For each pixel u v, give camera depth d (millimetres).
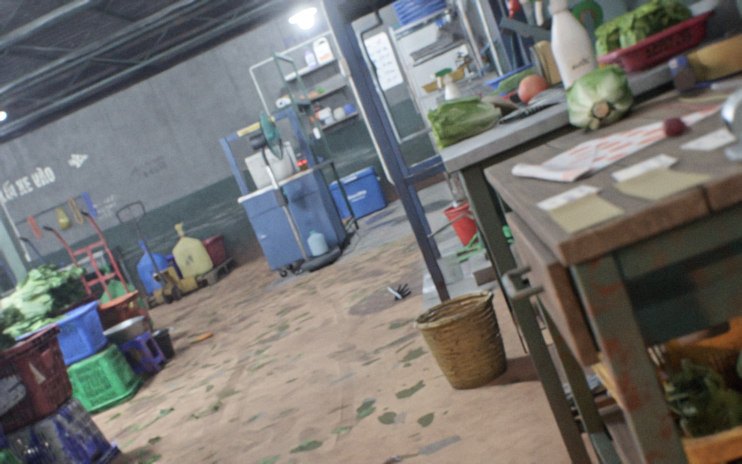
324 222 7698
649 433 771
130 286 8057
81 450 3715
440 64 9809
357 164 10872
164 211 11304
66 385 3884
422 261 5633
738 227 726
